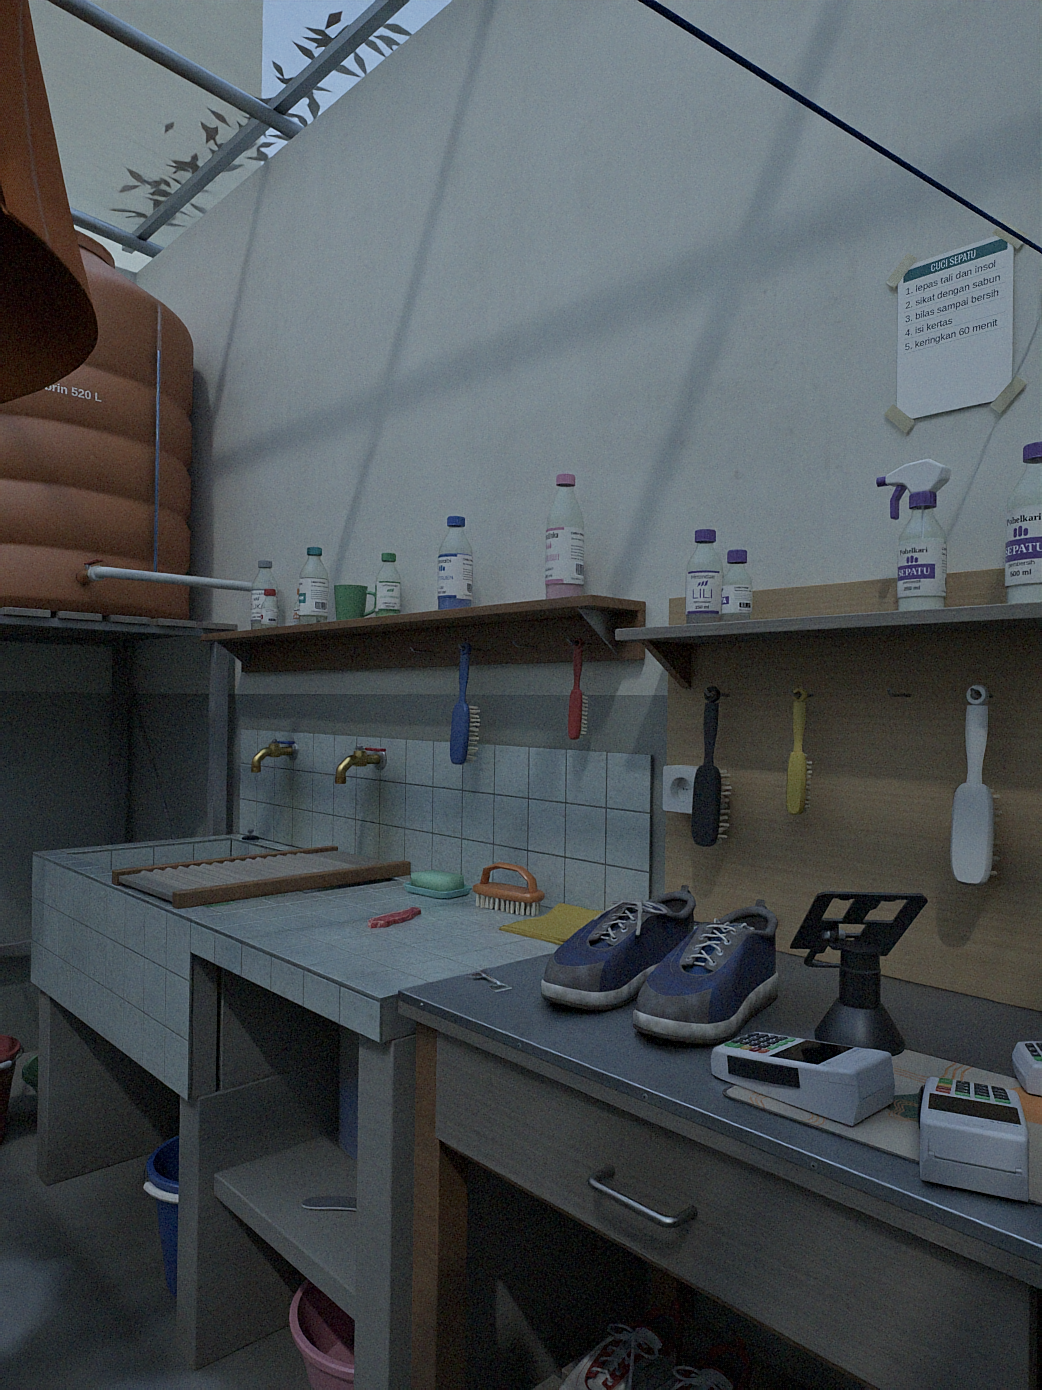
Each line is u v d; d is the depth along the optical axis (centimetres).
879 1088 82.2
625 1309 153.8
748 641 142.5
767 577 142.5
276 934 151.9
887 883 126.0
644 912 119.1
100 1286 187.1
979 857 111.4
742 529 145.9
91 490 242.0
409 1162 123.5
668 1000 98.8
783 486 140.7
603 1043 99.5
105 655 325.9
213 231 286.6
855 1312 73.8
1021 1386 64.9
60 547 237.1
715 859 146.3
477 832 190.0
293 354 249.6
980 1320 67.0
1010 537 107.7
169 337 261.7
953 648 120.0
